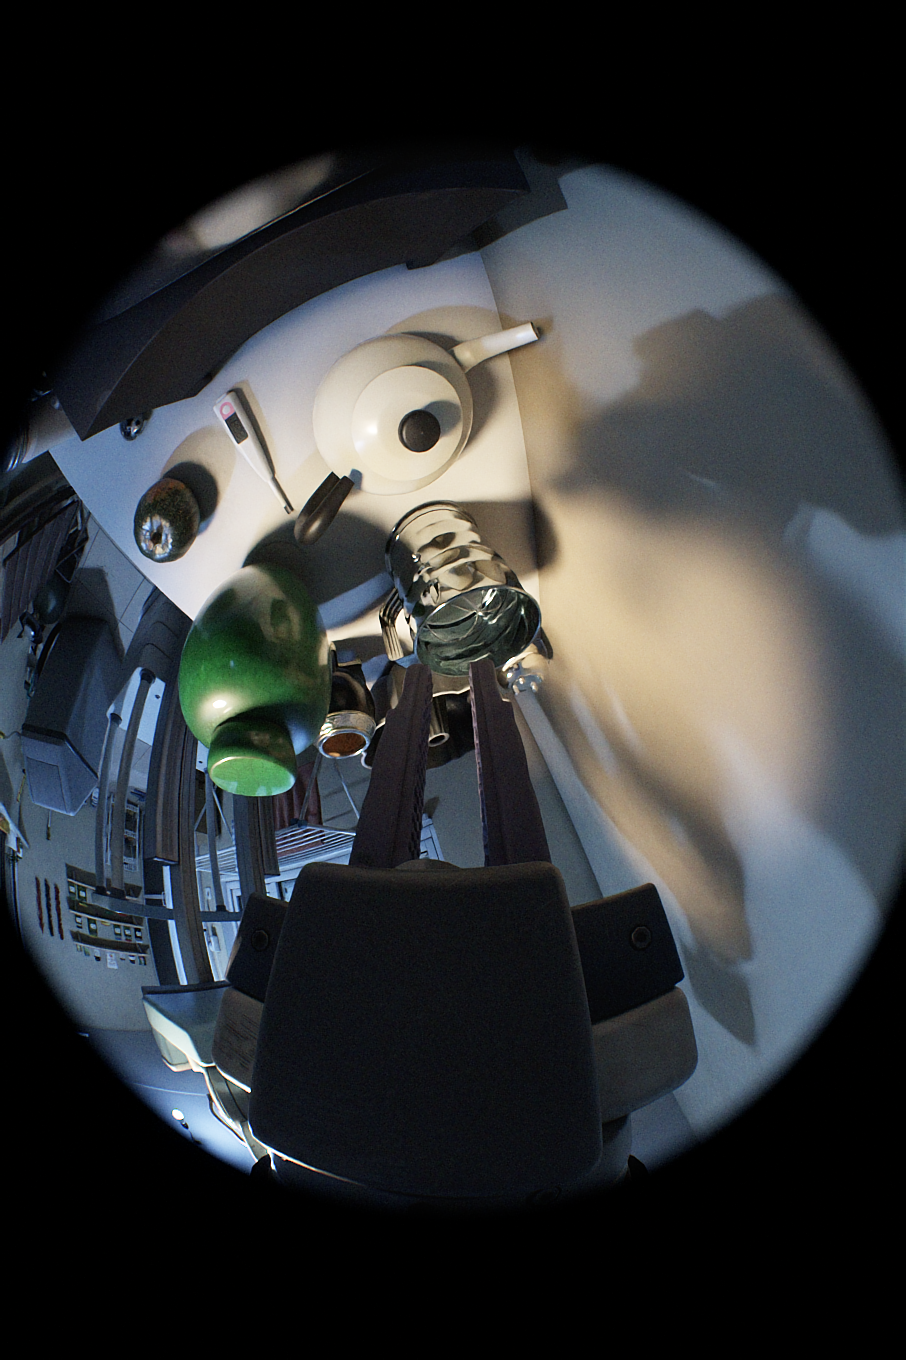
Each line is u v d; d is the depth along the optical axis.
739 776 0.129
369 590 0.330
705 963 0.164
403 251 0.056
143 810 1.852
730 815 0.141
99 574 0.525
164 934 1.102
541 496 0.280
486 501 0.292
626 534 0.180
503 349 0.121
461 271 0.096
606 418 0.130
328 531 0.256
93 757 0.535
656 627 0.192
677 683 0.187
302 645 0.187
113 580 0.594
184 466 0.138
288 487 0.206
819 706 0.055
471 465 0.254
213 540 0.203
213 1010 0.114
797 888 0.055
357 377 0.116
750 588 0.089
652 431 0.104
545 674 0.465
